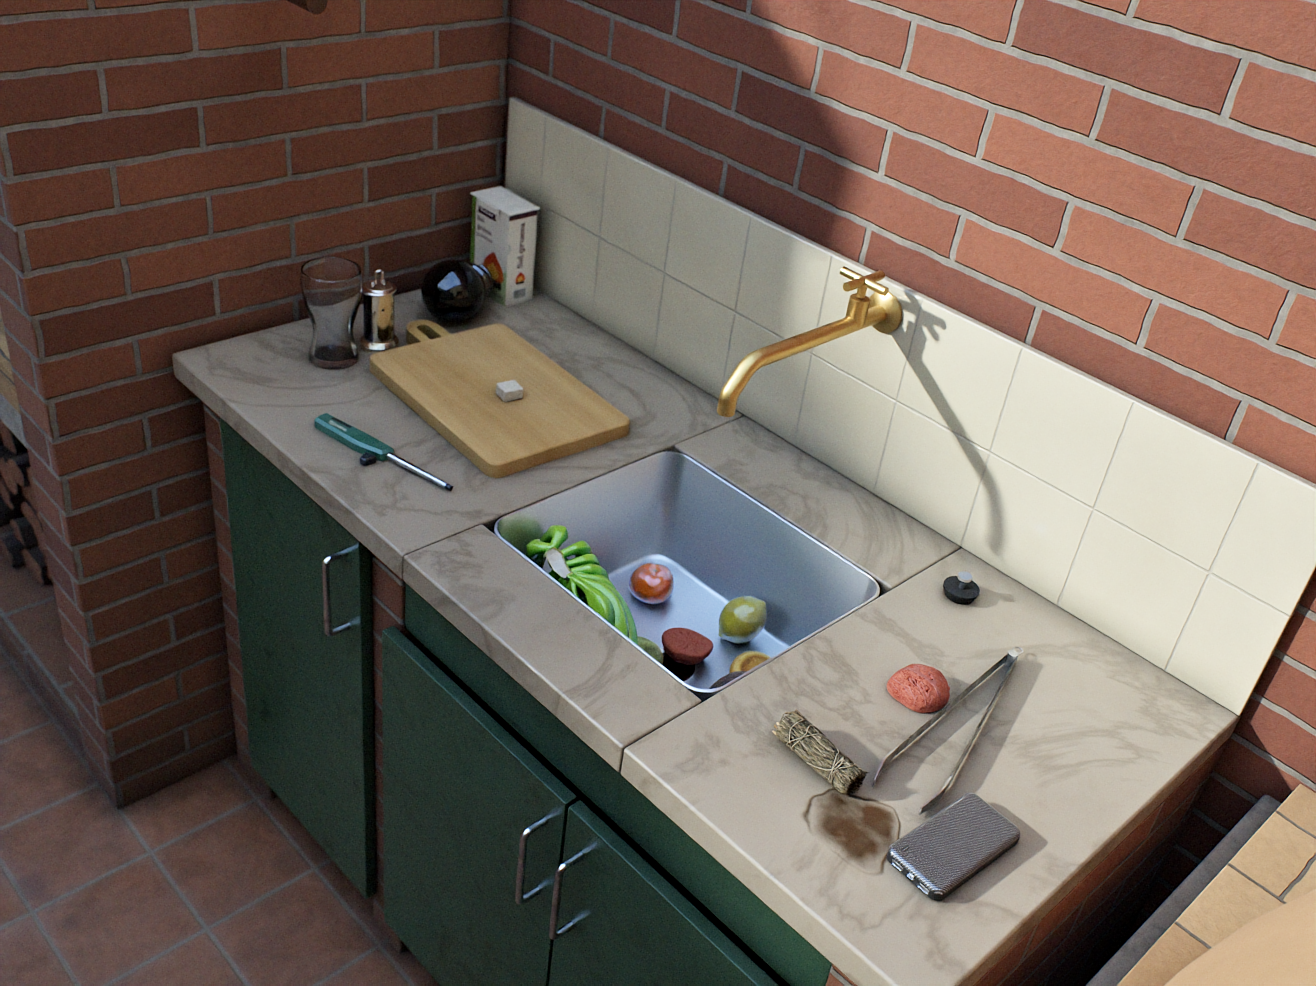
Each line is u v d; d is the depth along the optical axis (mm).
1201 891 1357
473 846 1707
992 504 1634
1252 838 1347
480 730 1583
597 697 1380
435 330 1976
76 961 2021
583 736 1373
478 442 1729
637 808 1425
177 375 1886
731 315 1868
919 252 1608
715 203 1819
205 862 2203
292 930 2112
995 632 1553
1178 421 1415
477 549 1572
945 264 1586
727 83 1749
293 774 2129
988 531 1653
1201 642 1480
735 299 1852
